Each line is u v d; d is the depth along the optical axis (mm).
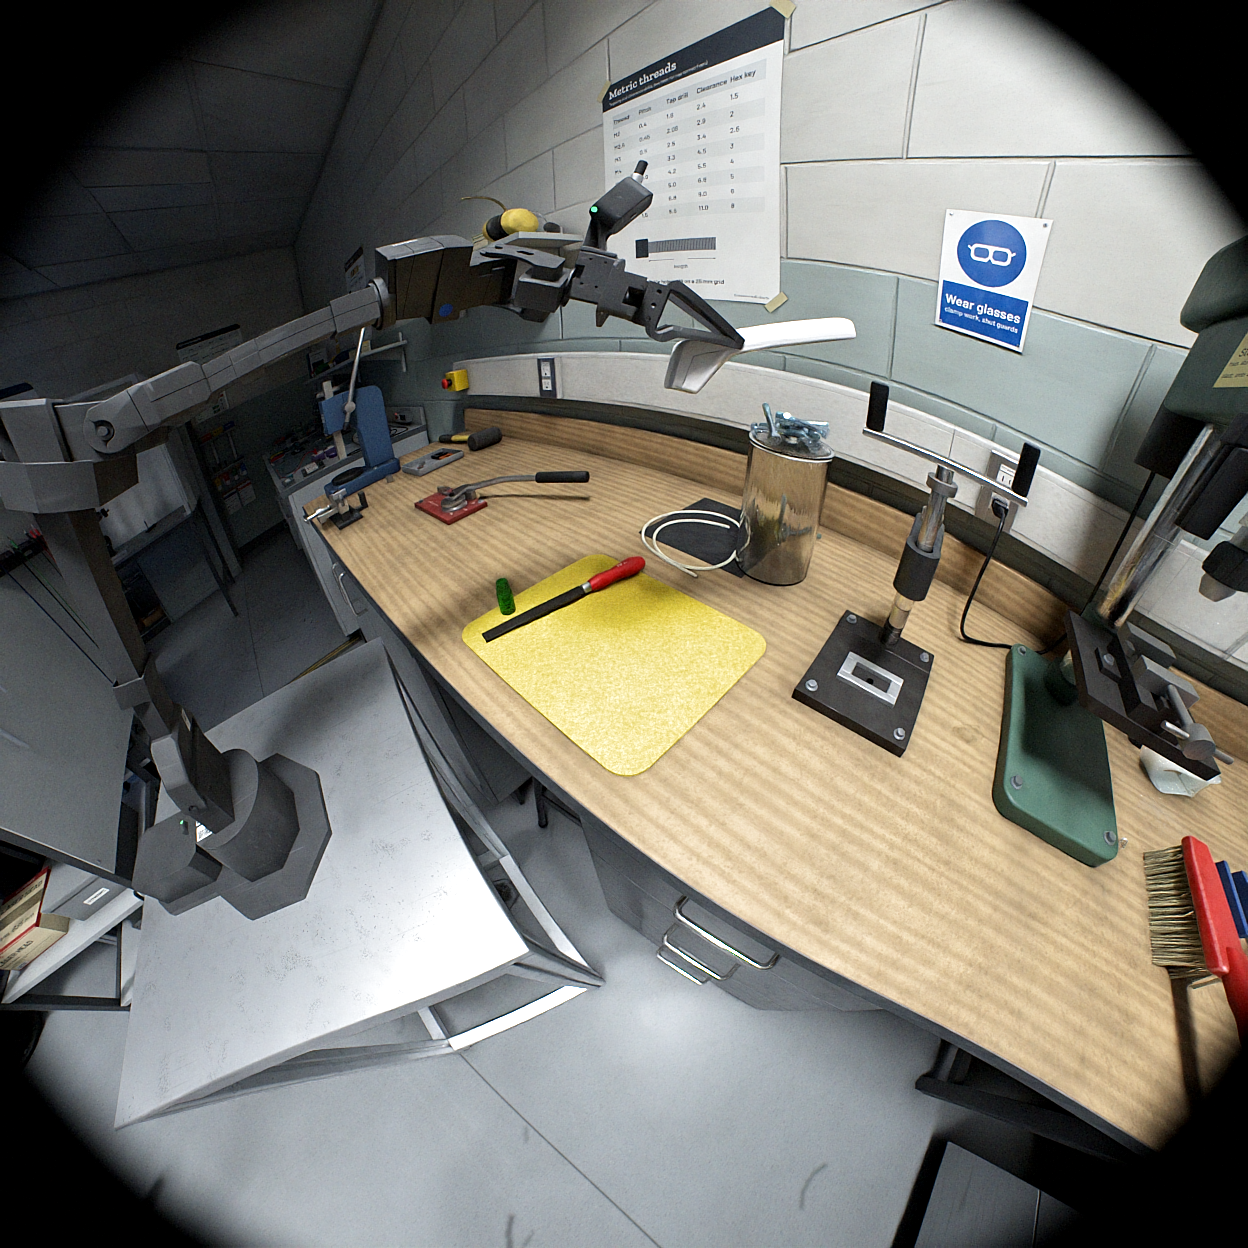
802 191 388
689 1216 351
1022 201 209
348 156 889
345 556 767
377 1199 330
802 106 279
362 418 992
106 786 544
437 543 765
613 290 216
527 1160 451
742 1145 469
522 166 614
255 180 909
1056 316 265
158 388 108
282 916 255
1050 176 172
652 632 552
